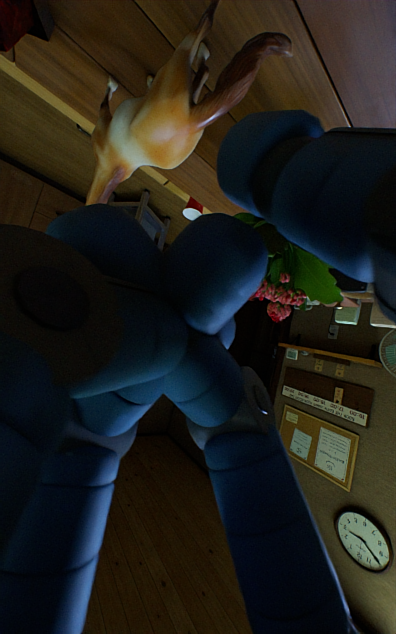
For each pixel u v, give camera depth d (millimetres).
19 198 1744
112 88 259
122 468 2282
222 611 1277
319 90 223
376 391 1617
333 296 296
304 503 56
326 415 1816
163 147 182
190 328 52
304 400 1957
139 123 173
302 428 1918
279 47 165
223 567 1533
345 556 1517
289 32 189
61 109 681
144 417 3071
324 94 225
